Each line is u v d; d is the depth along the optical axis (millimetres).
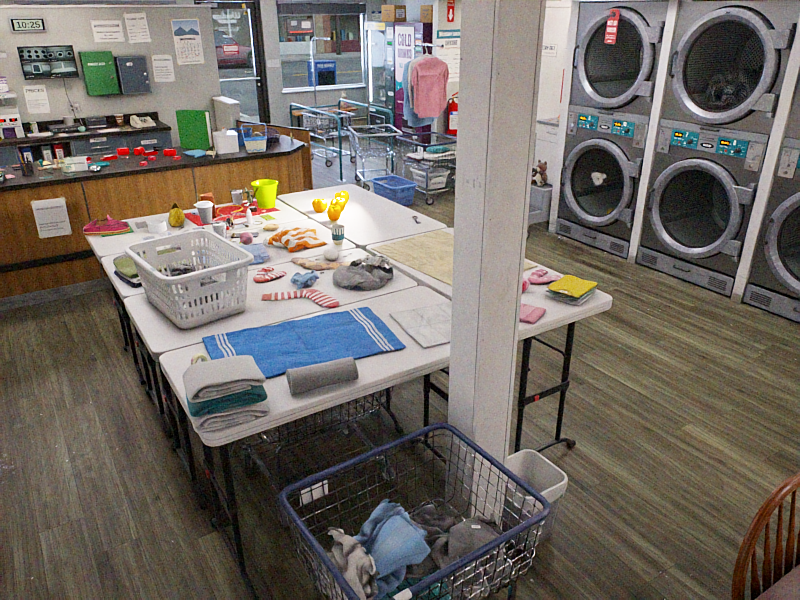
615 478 2996
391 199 7013
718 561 2545
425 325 2570
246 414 1983
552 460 3118
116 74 6744
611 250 5674
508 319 2097
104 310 4710
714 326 4407
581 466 3076
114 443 3265
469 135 1864
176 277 2413
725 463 3089
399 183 7339
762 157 4361
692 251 4950
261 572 2511
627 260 5529
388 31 9619
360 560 1821
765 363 3948
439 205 7146
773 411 3481
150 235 3635
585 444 3230
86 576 2499
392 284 2969
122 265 3047
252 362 2038
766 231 4372
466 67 1804
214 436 1938
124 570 2525
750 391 3663
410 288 2925
